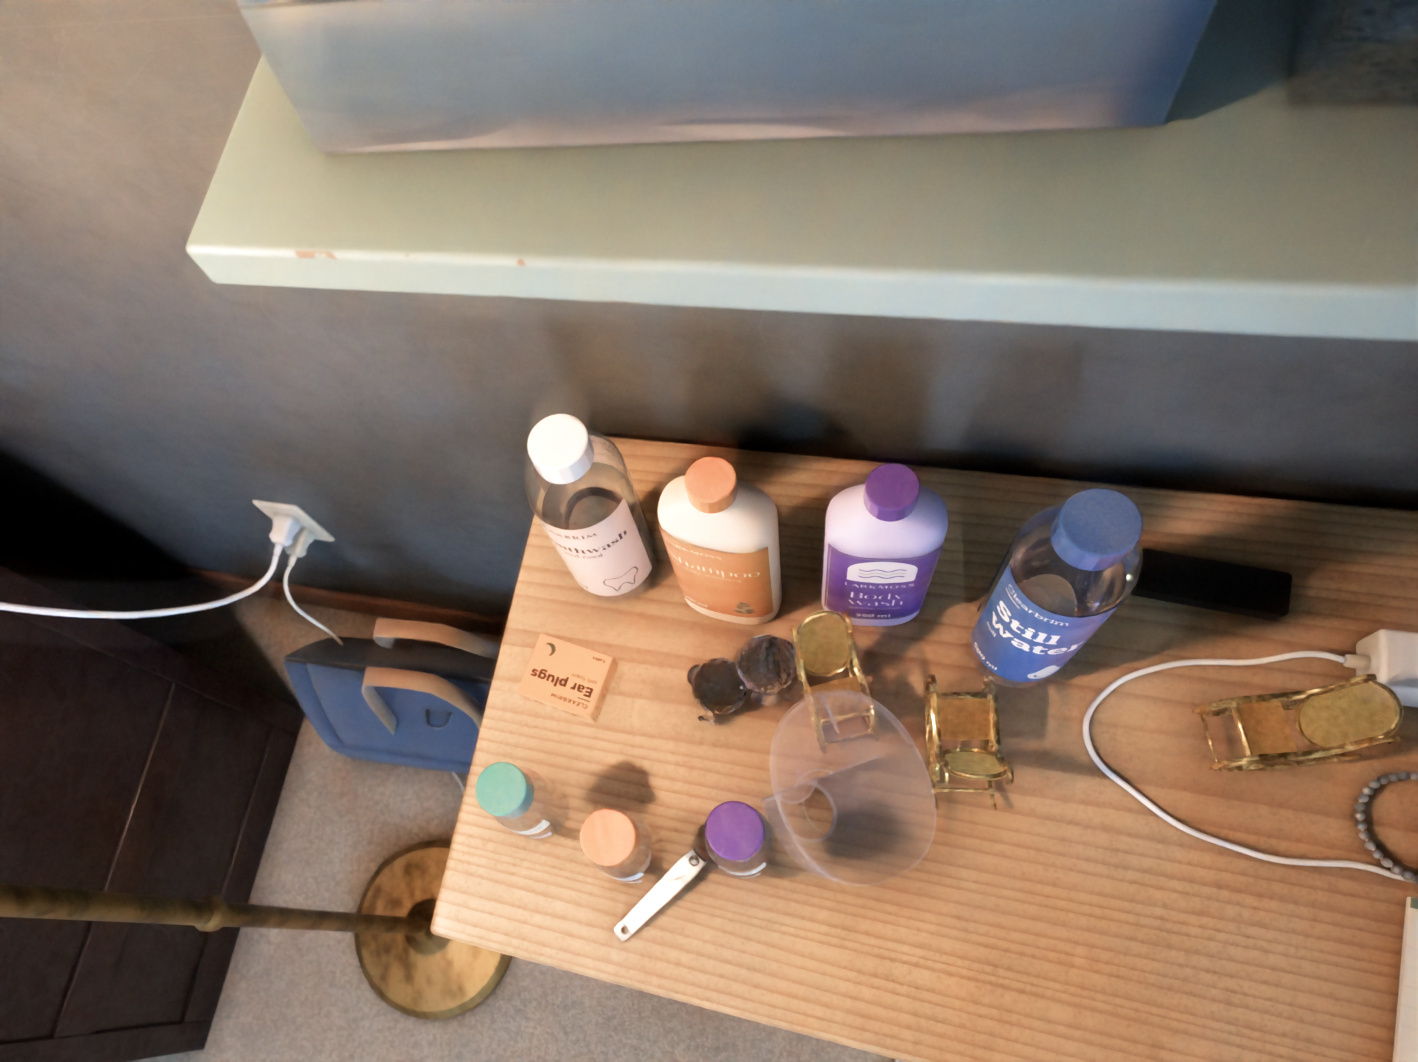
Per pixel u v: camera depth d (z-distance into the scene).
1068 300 0.251
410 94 0.292
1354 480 0.659
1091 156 0.255
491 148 0.307
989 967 0.616
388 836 1.541
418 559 1.341
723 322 0.654
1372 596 0.633
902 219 0.263
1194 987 0.586
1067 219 0.251
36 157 0.658
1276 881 0.594
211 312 0.807
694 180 0.284
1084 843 0.626
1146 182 0.249
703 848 0.684
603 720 0.733
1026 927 0.619
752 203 0.277
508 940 0.696
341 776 1.595
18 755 1.083
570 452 0.580
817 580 0.728
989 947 0.620
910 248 0.259
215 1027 1.507
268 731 1.561
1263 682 0.632
